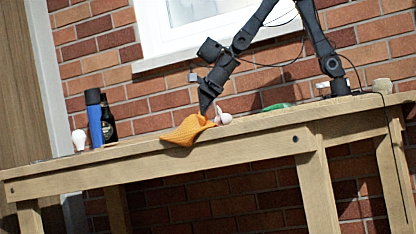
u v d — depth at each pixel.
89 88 4.474
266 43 3.874
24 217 3.948
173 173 3.408
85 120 4.510
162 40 4.283
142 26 4.288
